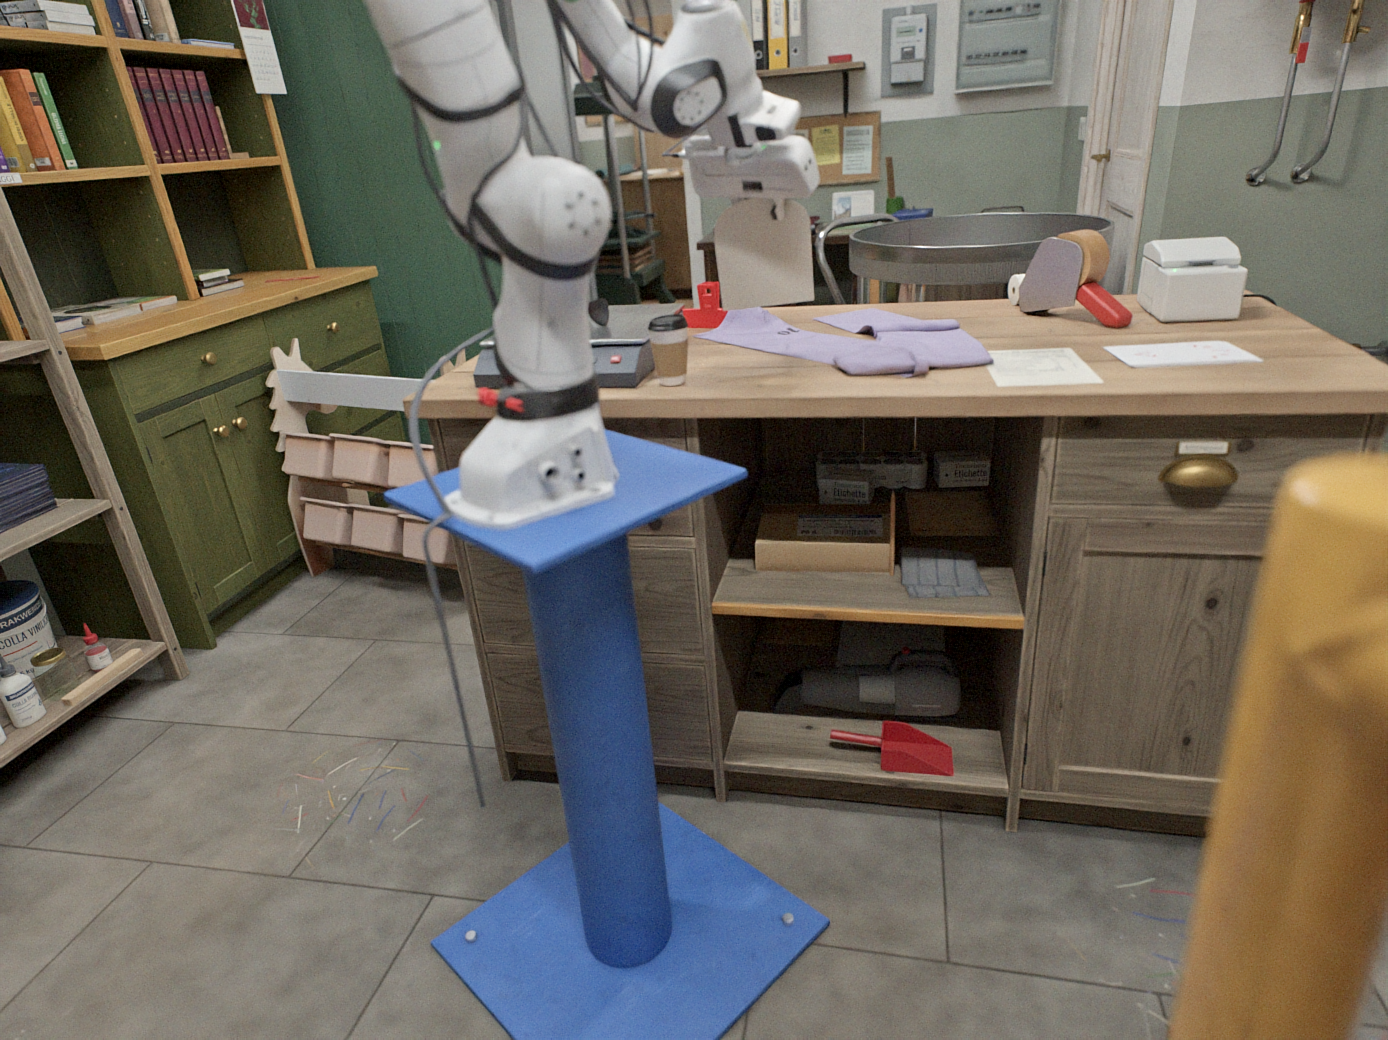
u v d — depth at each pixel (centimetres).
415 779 188.7
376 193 324.3
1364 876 42.0
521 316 99.4
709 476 111.7
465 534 101.2
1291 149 224.7
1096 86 324.3
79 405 202.0
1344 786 40.4
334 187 326.8
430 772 190.4
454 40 85.3
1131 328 156.3
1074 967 137.5
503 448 102.9
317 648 241.6
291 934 154.2
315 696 220.4
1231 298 153.2
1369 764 39.6
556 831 171.5
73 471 228.0
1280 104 221.3
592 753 123.4
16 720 195.7
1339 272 233.7
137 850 176.1
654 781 133.9
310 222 334.7
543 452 103.3
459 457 154.5
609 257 609.5
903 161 406.8
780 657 203.0
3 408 224.0
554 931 148.7
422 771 190.9
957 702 173.7
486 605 167.2
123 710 221.4
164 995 145.3
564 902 154.0
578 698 119.6
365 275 305.4
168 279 261.9
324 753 199.3
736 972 139.1
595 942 141.2
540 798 180.3
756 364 153.3
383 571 282.5
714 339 172.1
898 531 177.9
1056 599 141.9
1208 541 132.8
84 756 205.4
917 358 137.6
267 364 263.3
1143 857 155.9
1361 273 232.8
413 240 328.9
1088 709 150.0
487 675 174.5
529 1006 136.5
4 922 162.3
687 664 163.4
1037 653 146.7
